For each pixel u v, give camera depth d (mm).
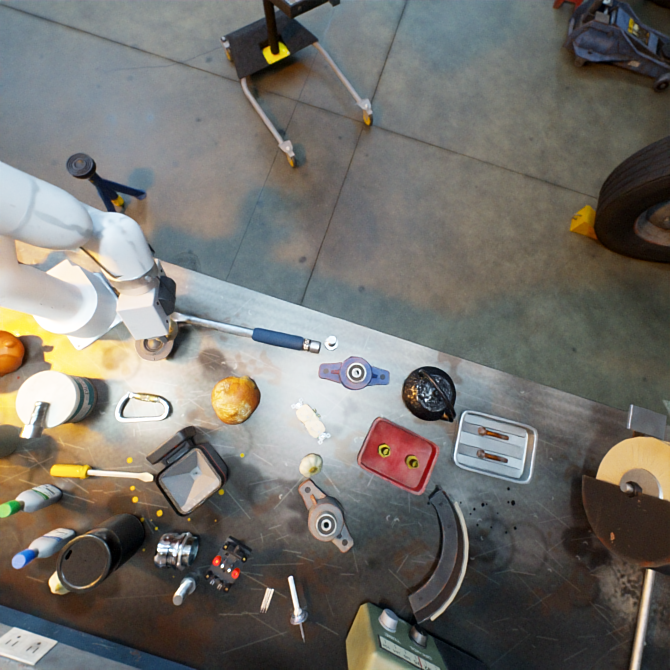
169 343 722
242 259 1743
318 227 1798
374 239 1803
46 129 1815
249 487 714
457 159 1919
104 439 716
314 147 1883
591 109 2032
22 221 388
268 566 689
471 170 1911
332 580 691
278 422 741
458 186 1888
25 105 1834
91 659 578
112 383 737
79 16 1954
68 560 569
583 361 1742
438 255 1806
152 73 1912
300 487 705
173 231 1750
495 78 2035
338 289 1742
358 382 702
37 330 749
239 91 1922
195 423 732
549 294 1800
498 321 1757
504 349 1731
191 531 693
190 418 733
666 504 532
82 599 661
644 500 567
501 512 732
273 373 760
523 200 1894
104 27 1950
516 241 1846
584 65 2089
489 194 1889
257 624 669
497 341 1737
